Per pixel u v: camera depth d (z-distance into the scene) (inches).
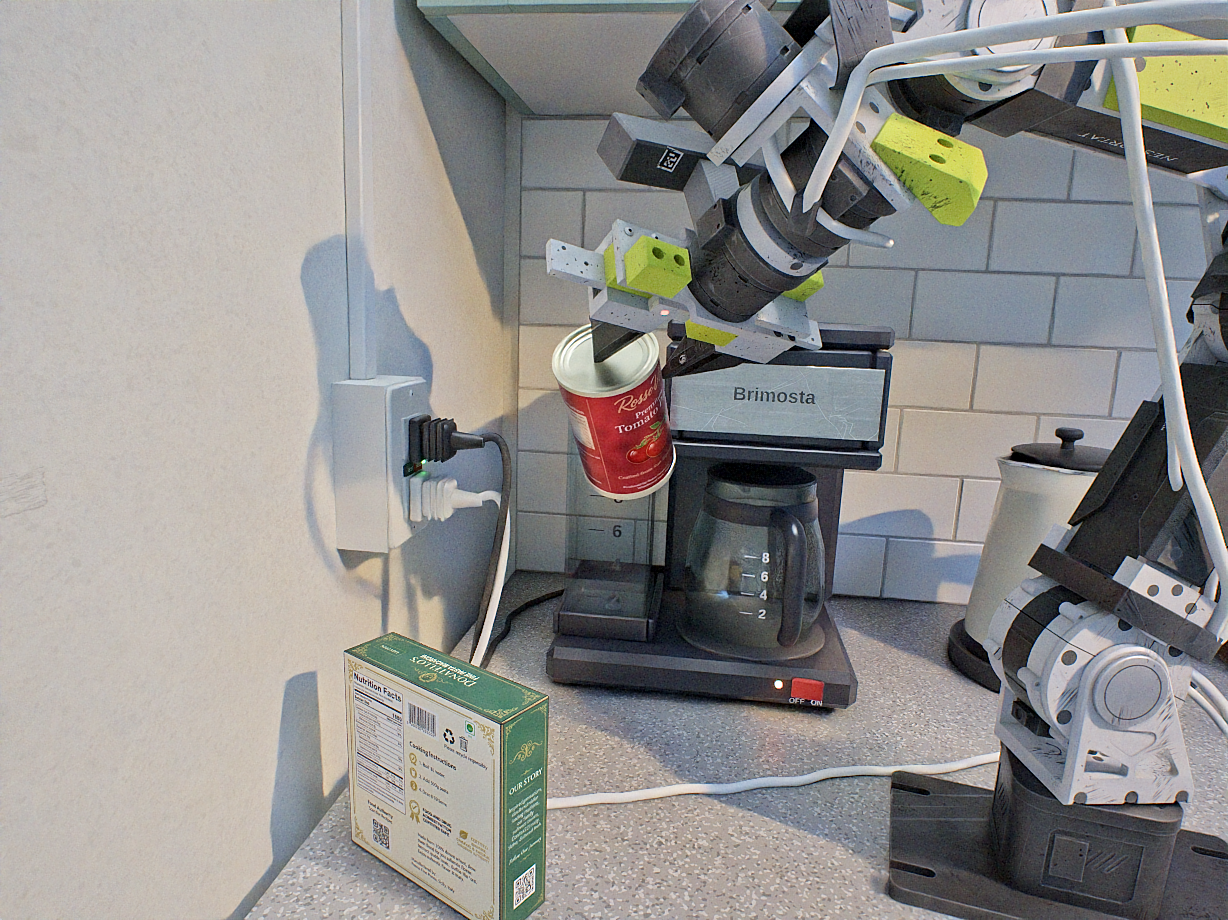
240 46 15.64
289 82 17.52
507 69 27.82
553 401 36.88
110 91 12.37
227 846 16.90
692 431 24.58
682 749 23.49
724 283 16.55
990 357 33.90
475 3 21.97
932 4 13.08
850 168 13.54
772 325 18.44
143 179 13.25
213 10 14.73
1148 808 16.41
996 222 32.83
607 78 28.50
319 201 19.22
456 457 31.14
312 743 20.55
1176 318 32.59
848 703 25.42
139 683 13.91
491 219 33.86
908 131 13.99
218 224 15.36
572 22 22.97
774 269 15.76
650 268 15.72
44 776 11.89
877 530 36.02
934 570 36.02
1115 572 16.21
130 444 13.36
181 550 14.87
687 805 20.80
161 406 14.08
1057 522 26.53
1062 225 32.50
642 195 34.54
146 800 14.24
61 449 11.90
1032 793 16.93
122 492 13.24
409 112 24.33
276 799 18.87
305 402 19.18
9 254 10.77
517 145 35.20
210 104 14.86
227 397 16.03
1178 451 15.00
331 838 18.95
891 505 35.71
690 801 20.98
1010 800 17.68
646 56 25.85
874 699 26.99
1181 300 32.43
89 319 12.29
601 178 34.63
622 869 18.30
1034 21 11.12
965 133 32.32
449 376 29.70
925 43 12.19
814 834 19.78
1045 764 17.24
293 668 19.35
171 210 14.00
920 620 34.28
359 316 21.04
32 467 11.39
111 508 13.01
